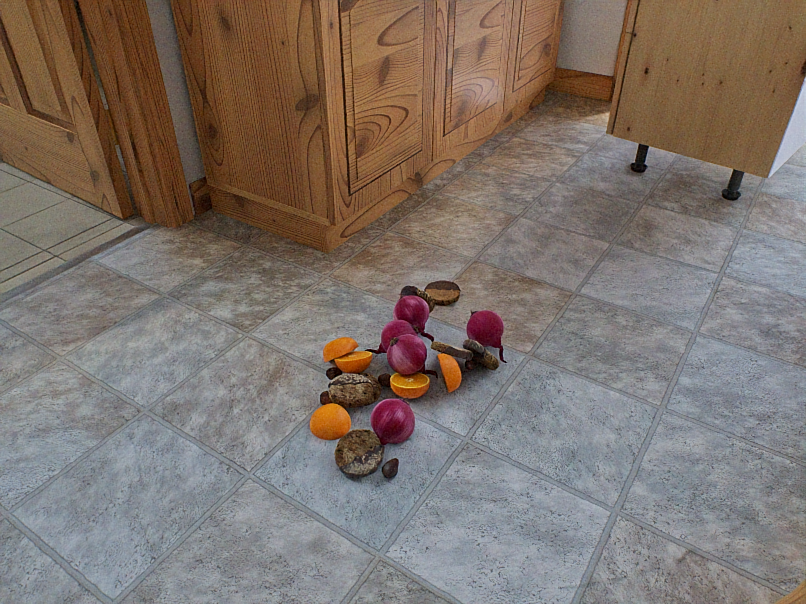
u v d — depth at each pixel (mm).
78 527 926
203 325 1313
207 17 1370
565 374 1184
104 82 1482
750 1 1486
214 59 1422
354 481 989
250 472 1005
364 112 1416
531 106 2344
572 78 2461
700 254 1524
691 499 958
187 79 1508
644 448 1039
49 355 1239
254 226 1650
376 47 1375
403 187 1742
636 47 1711
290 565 875
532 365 1205
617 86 1797
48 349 1254
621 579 855
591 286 1418
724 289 1405
